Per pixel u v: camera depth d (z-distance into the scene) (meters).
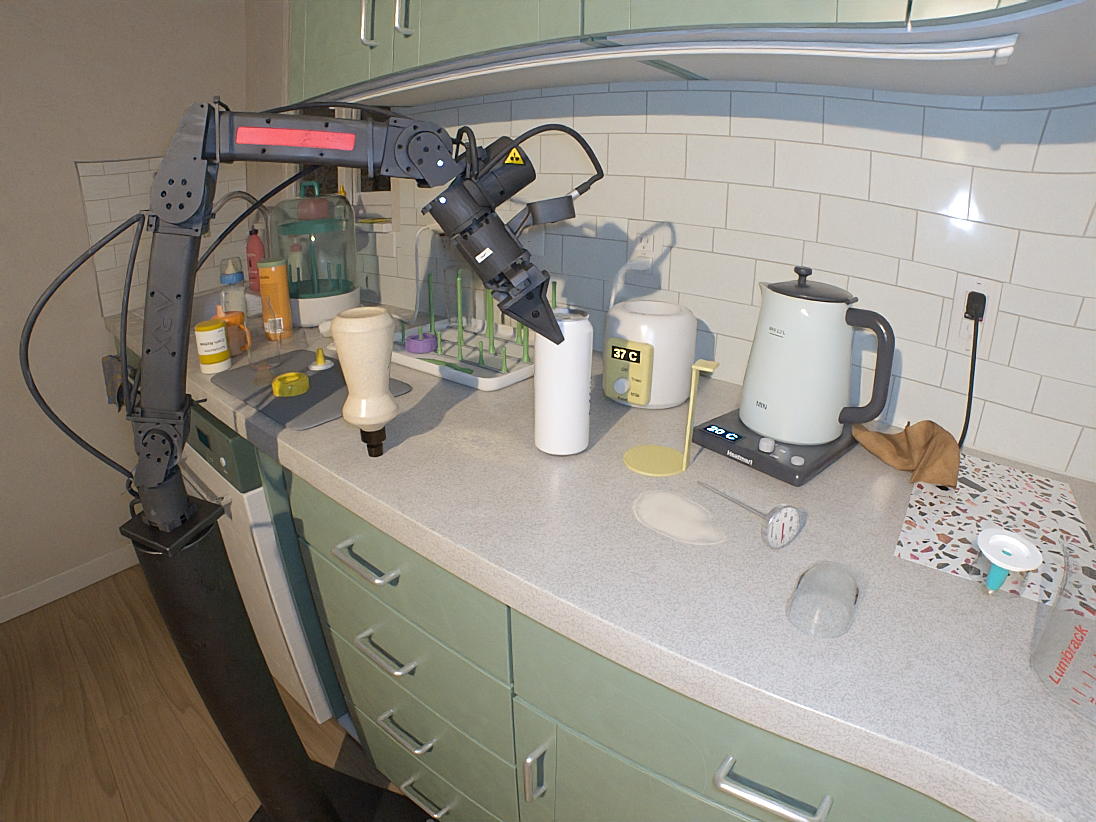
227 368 1.002
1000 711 0.321
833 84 0.692
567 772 0.604
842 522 0.571
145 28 1.379
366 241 1.448
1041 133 0.560
